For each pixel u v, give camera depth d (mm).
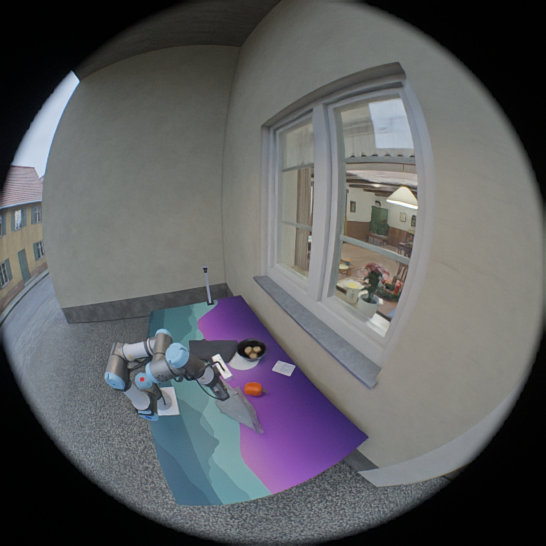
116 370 268
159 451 232
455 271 227
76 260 1258
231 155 1671
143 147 1383
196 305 1408
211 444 372
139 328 1884
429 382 251
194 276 2407
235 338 1078
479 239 143
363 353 619
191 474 177
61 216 849
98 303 1647
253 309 1645
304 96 529
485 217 111
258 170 1117
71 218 1021
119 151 1184
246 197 1393
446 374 200
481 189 98
